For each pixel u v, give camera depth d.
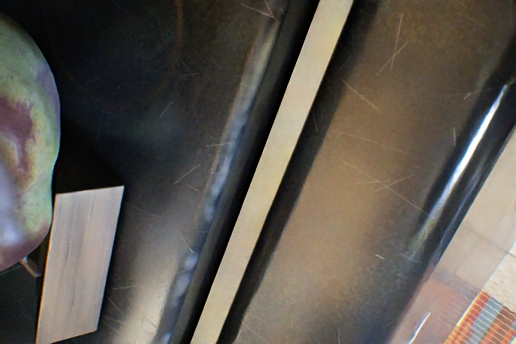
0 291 0.283
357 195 0.181
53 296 0.227
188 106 0.200
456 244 0.203
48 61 0.229
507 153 0.181
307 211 0.191
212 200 0.206
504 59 0.152
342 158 0.180
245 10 0.180
